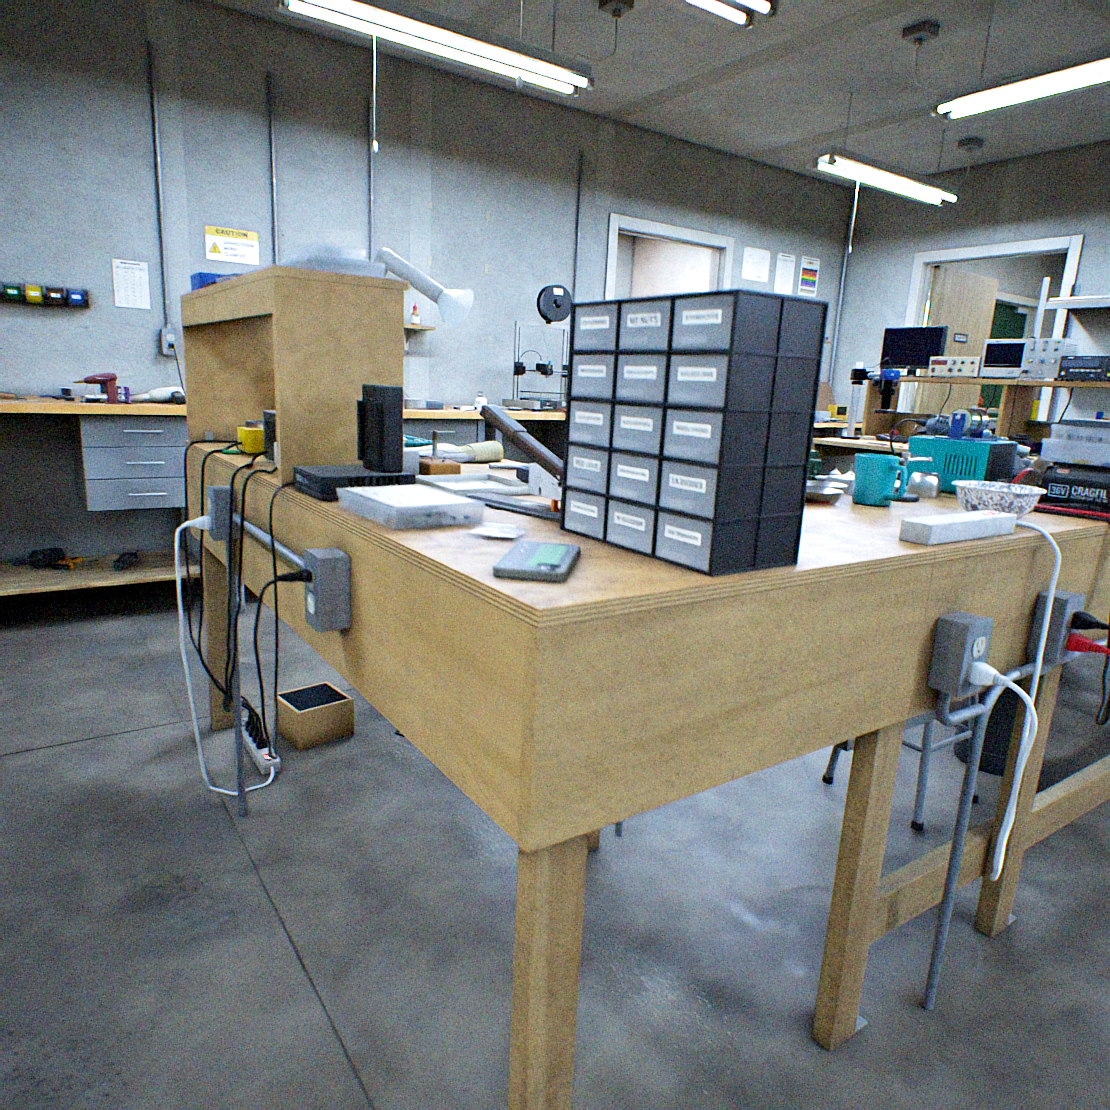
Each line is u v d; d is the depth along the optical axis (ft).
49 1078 3.887
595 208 15.650
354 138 12.786
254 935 4.929
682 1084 4.022
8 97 10.250
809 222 19.172
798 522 3.152
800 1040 4.329
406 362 14.103
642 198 16.238
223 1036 4.178
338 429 4.758
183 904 5.181
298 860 5.701
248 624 10.842
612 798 2.769
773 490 3.023
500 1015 4.402
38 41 10.300
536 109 14.481
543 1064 2.959
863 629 3.446
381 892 5.394
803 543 3.647
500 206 14.488
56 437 11.347
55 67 10.455
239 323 6.919
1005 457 5.680
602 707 2.646
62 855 5.630
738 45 11.837
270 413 5.566
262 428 6.206
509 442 15.680
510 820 2.677
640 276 26.666
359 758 7.243
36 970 4.566
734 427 2.828
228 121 11.723
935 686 3.834
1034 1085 4.115
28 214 10.624
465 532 3.529
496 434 13.071
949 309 19.302
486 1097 3.897
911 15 10.650
